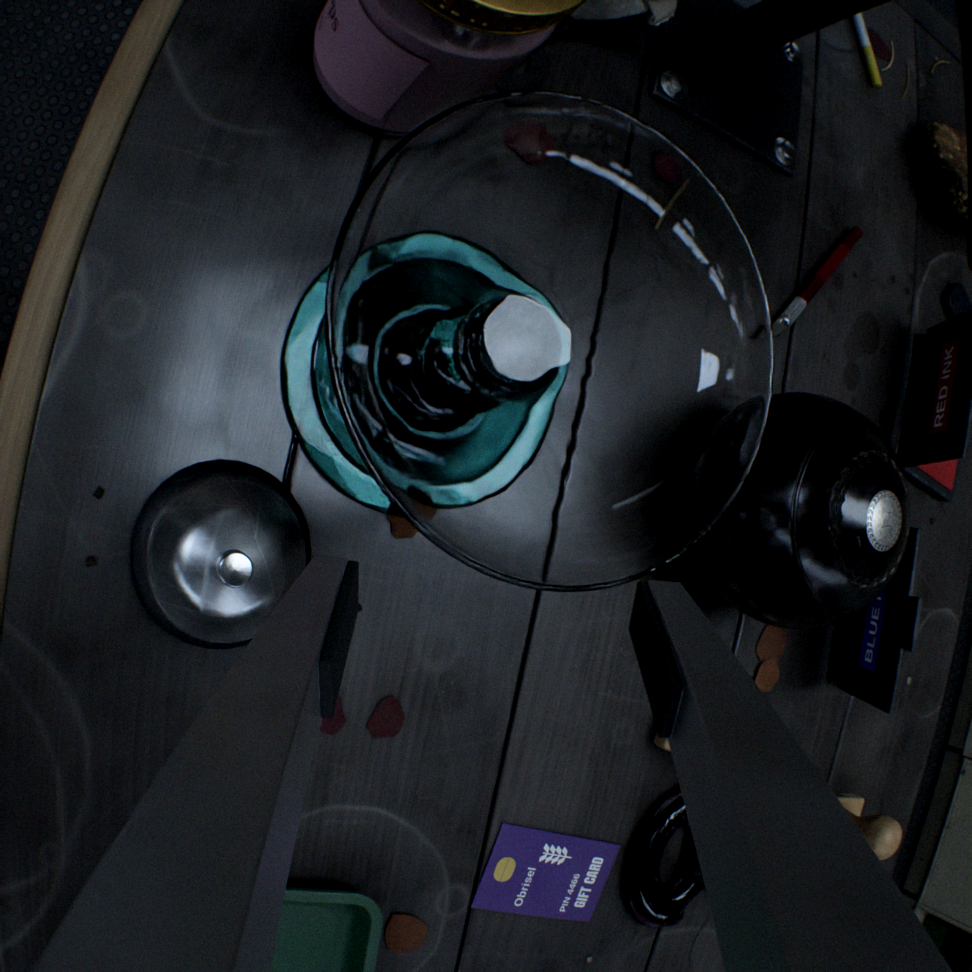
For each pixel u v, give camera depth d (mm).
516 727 431
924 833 2199
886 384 532
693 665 123
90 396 314
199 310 330
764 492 369
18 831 319
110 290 310
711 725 109
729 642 491
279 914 89
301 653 115
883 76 507
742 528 379
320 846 390
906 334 538
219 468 335
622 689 459
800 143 471
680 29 411
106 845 340
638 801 476
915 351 541
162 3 288
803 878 84
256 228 335
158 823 81
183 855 78
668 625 133
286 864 94
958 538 597
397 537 386
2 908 317
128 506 329
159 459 332
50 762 324
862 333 514
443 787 417
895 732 589
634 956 497
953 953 2088
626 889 483
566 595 434
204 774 90
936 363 505
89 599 326
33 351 298
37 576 313
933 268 549
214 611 311
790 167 461
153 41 292
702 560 416
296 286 348
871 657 477
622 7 360
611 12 366
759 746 106
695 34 416
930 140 497
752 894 85
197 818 83
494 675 421
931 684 604
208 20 301
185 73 303
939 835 2146
